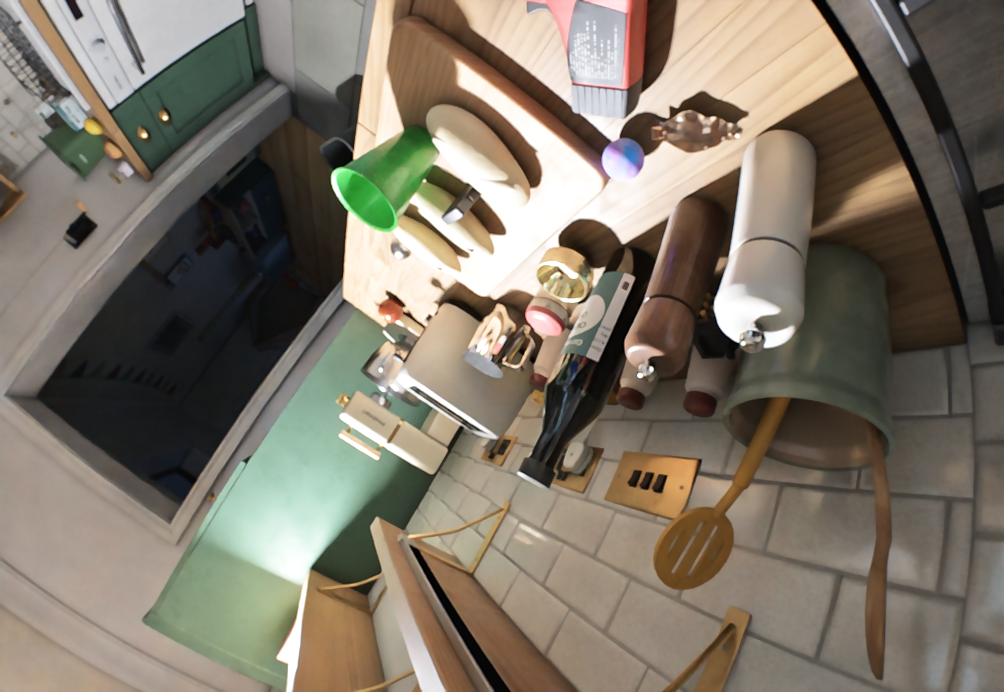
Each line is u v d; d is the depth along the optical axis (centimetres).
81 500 111.8
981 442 19.2
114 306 232.2
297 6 122.9
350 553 108.8
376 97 38.3
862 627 19.9
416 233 50.9
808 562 26.6
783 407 27.6
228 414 489.4
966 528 17.4
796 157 19.6
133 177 136.0
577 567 49.6
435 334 72.1
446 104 31.3
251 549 96.5
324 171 231.9
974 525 17.1
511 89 29.0
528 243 45.1
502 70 28.9
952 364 23.7
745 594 29.4
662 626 34.0
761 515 33.0
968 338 23.3
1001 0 8.9
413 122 36.5
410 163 34.8
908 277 23.3
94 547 110.9
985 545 15.8
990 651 12.4
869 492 25.4
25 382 110.3
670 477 45.8
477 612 48.3
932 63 13.4
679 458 46.5
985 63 11.5
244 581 93.8
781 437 29.4
